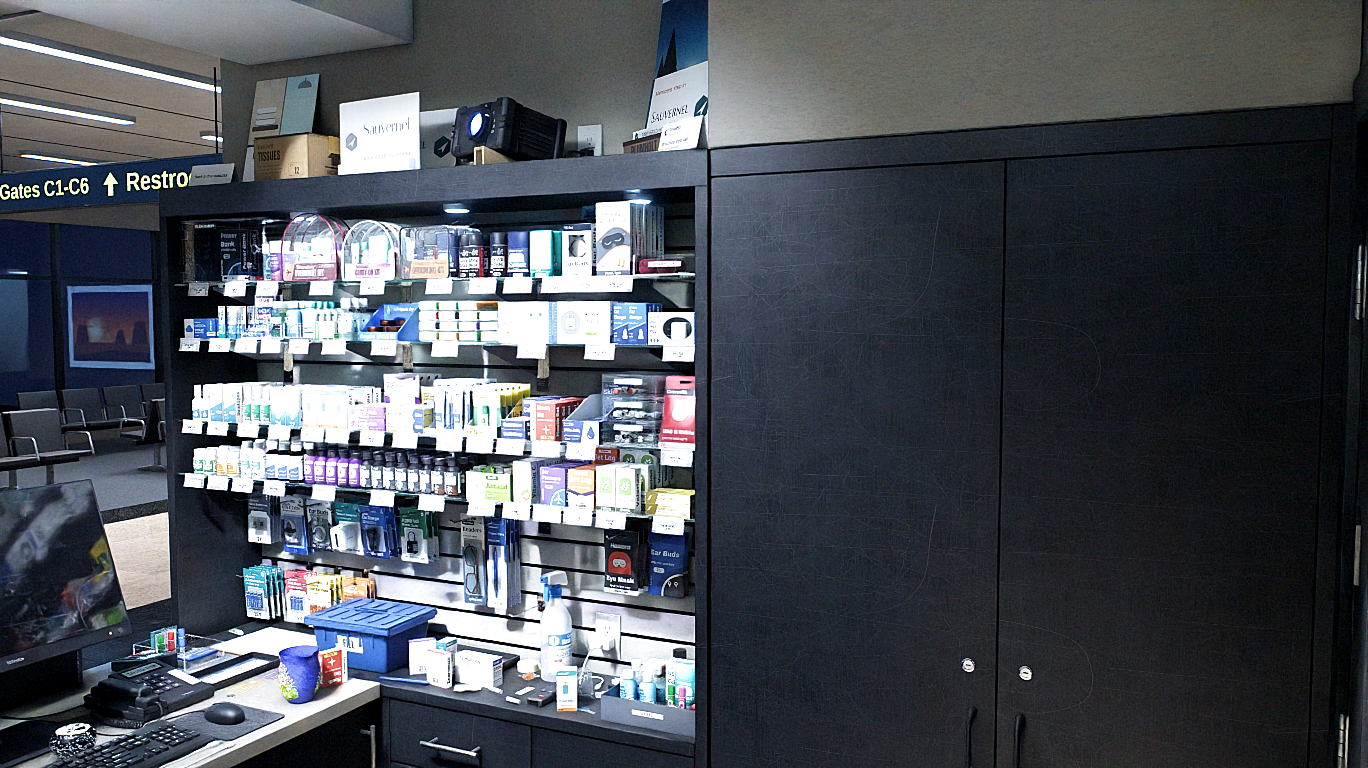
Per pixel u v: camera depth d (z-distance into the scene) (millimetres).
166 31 2886
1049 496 2019
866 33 2114
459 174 2561
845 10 2129
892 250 2122
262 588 3240
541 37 2830
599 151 2767
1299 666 1856
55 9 2674
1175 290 1907
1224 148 1861
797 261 2208
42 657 2279
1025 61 1988
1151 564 1949
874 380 2152
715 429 2309
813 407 2211
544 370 2852
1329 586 1831
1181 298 1903
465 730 2650
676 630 2727
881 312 2138
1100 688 1999
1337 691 1772
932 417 2106
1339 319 1803
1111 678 1990
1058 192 1982
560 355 2830
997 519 2063
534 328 2527
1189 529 1919
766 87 2209
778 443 2249
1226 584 1898
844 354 2176
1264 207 1839
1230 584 1895
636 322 2409
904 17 2080
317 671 2612
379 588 3144
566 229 2473
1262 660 1880
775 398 2246
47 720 2495
